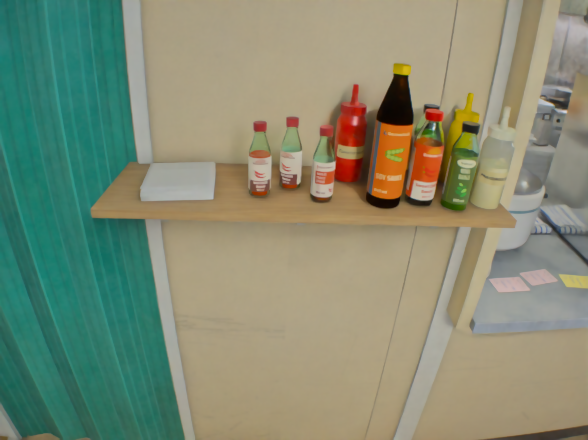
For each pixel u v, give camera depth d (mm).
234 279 1211
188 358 1368
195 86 939
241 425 1564
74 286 1267
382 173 816
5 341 1380
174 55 902
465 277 1159
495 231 1045
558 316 1201
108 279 1233
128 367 1421
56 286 1243
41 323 1336
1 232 1157
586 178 1465
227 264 1184
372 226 1139
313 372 1419
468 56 922
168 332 1289
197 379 1422
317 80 943
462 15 876
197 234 1132
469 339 1374
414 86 955
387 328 1328
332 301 1263
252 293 1238
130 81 912
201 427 1567
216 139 1004
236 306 1261
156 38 882
